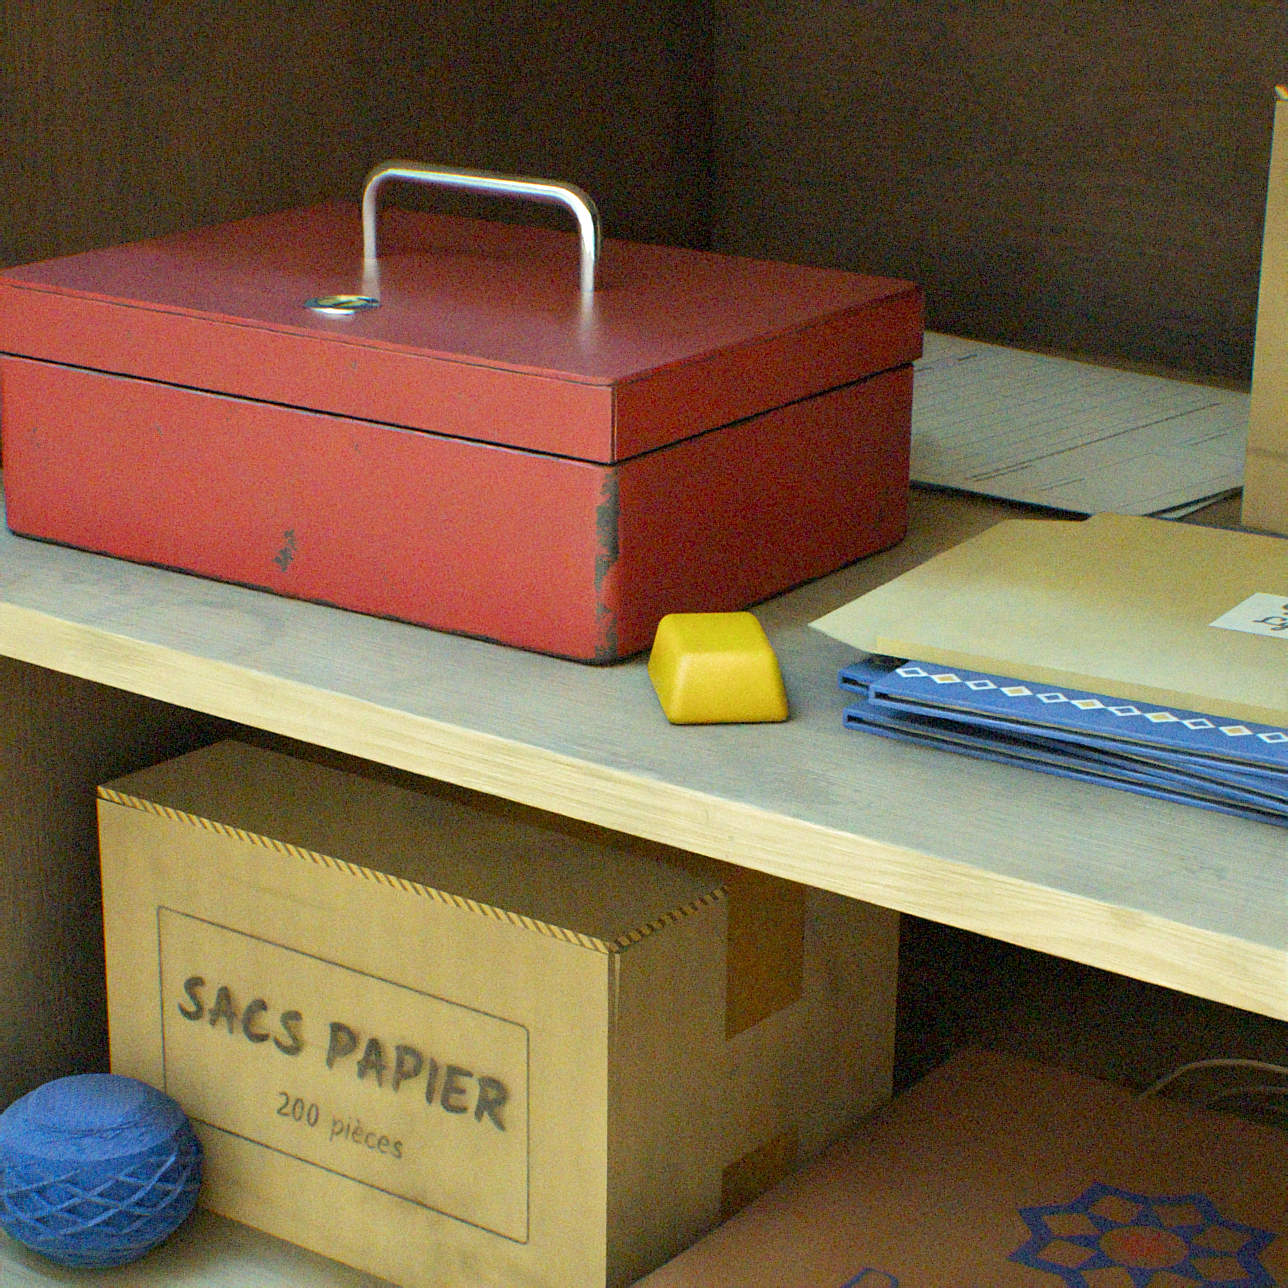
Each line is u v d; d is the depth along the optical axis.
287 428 0.998
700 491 0.975
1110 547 1.007
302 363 0.987
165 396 1.023
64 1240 1.159
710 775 0.872
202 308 1.008
